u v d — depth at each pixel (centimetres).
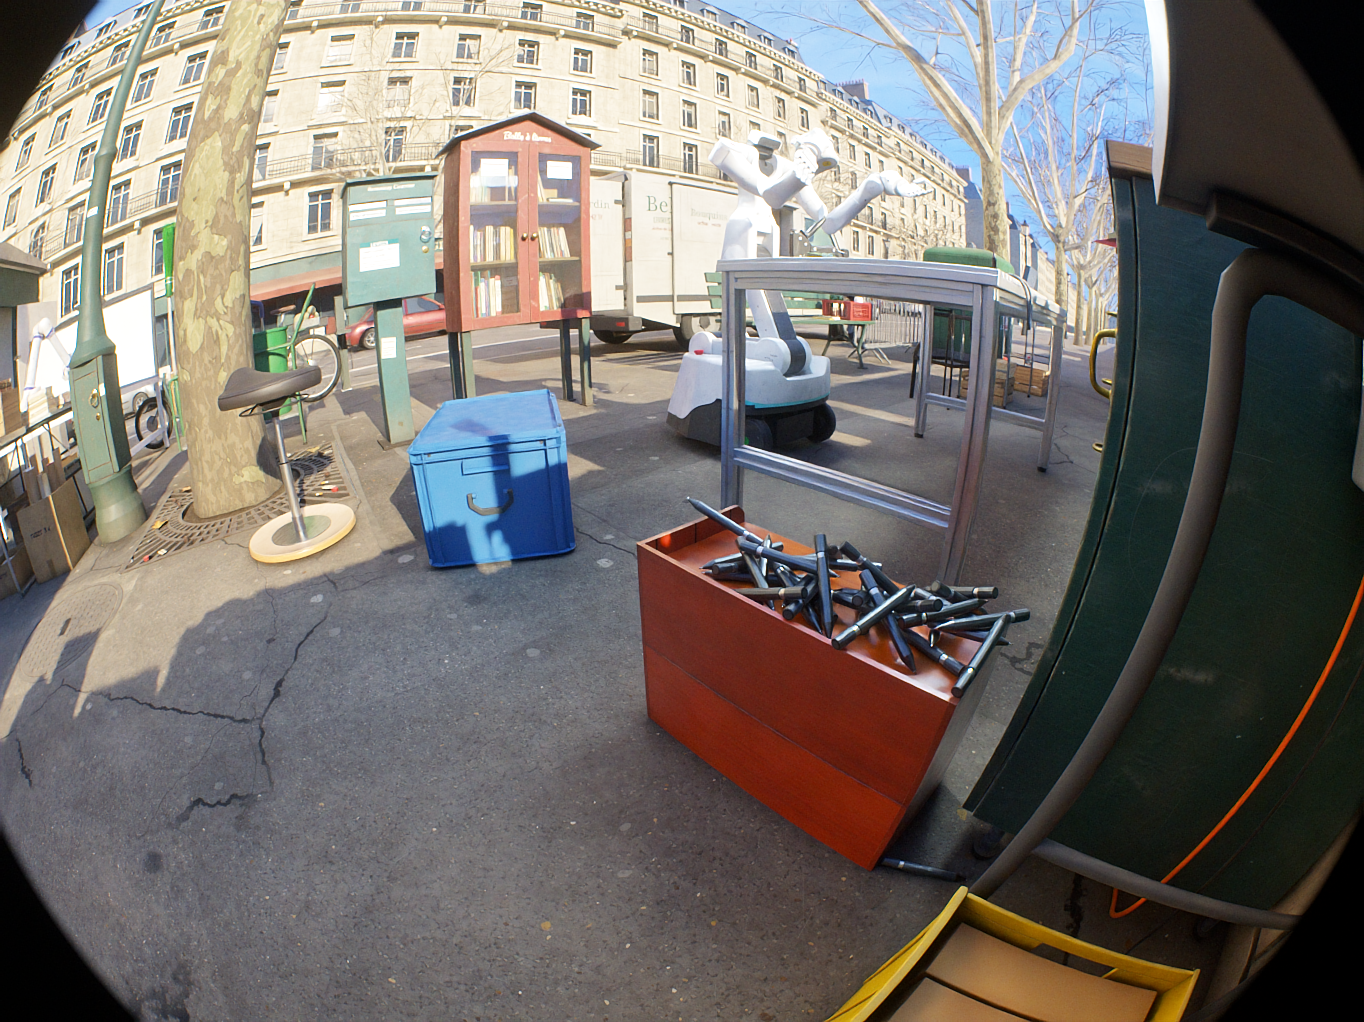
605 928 43.5
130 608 85.0
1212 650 22.6
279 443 126.6
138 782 38.2
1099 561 31.9
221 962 18.8
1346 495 9.4
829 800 52.1
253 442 167.2
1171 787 24.5
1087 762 20.0
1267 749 14.9
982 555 124.9
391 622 101.2
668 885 50.0
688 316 521.3
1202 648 23.5
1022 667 81.6
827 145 126.3
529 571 124.6
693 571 61.3
